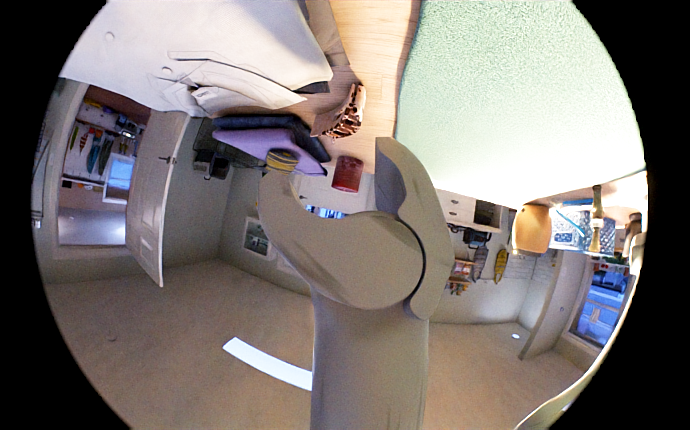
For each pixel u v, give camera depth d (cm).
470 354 126.3
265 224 8.8
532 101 8.1
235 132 26.0
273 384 82.2
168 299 120.2
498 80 8.6
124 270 101.0
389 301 6.0
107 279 72.5
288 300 222.6
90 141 113.8
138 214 102.7
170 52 5.7
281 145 26.3
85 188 122.5
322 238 7.9
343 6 7.3
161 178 98.1
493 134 15.8
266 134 24.4
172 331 85.5
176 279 162.0
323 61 8.3
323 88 13.3
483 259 200.4
